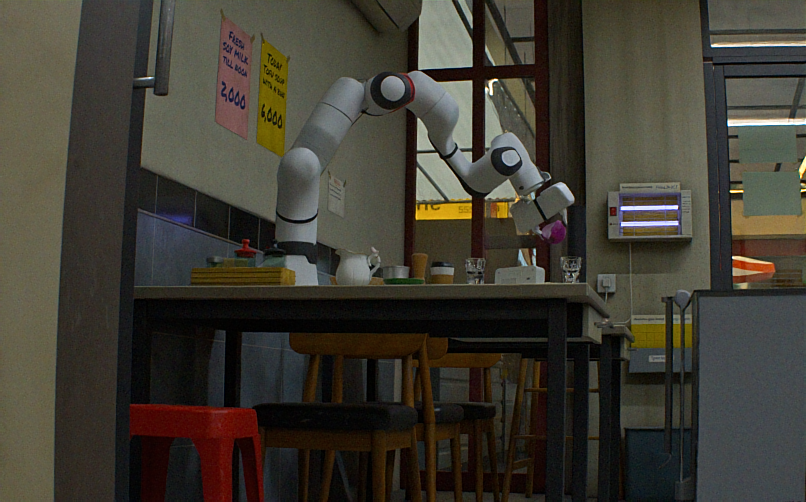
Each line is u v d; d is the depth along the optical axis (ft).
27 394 1.901
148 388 8.740
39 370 1.944
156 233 9.617
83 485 2.314
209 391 10.636
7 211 1.854
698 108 16.667
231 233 11.250
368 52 16.292
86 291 2.363
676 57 16.860
